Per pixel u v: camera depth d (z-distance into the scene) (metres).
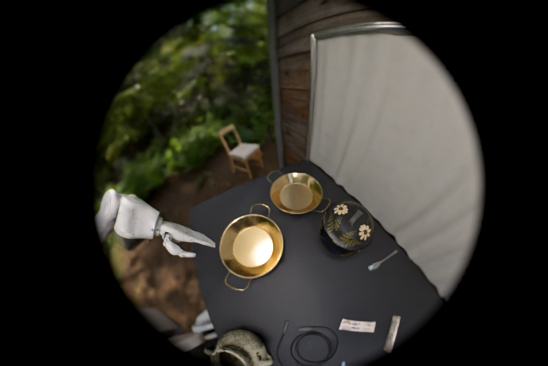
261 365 0.119
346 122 0.500
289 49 0.524
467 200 0.147
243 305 0.323
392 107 0.289
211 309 0.293
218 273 0.401
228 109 3.025
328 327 0.261
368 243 0.342
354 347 0.186
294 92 0.731
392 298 0.286
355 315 0.277
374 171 0.481
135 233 0.153
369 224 0.361
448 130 0.161
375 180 0.496
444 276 0.207
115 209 0.126
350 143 0.526
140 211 0.170
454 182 0.184
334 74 0.407
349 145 0.537
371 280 0.360
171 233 0.226
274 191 0.663
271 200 0.664
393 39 0.147
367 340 0.194
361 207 0.411
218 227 0.551
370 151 0.451
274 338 0.240
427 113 0.201
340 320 0.274
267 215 0.601
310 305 0.327
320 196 0.616
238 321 0.277
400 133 0.312
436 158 0.224
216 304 0.311
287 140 1.133
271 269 0.388
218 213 0.607
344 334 0.232
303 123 0.813
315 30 0.331
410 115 0.252
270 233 0.526
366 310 0.281
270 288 0.375
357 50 0.263
